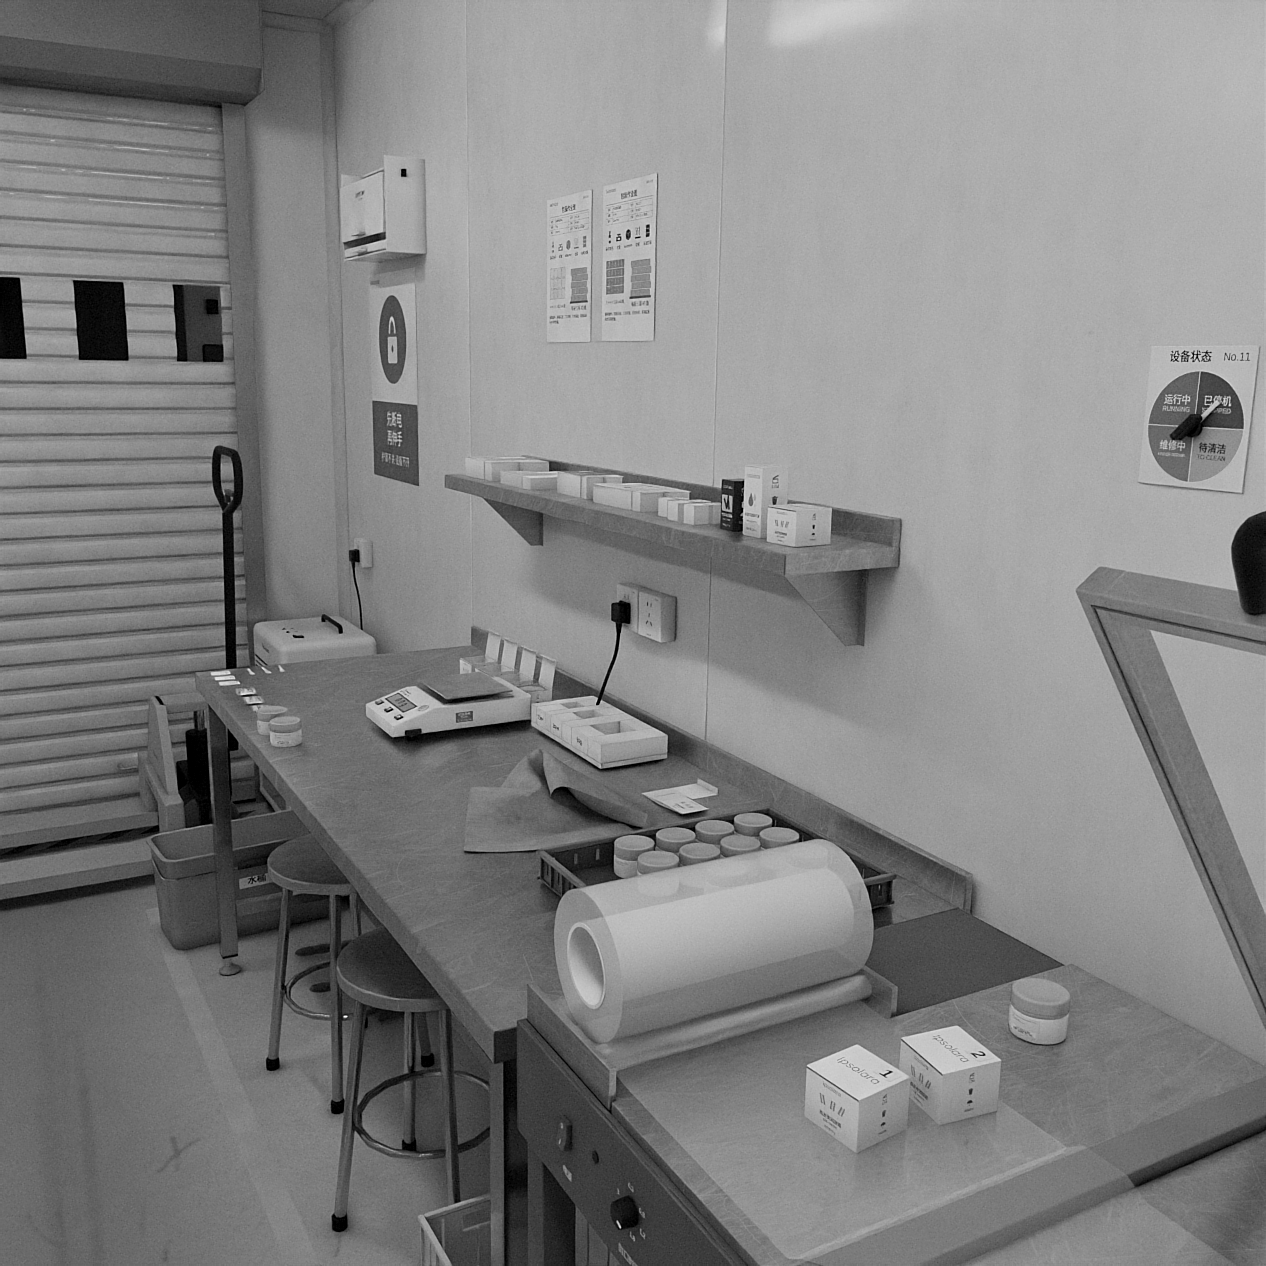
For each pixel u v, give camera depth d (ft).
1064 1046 4.113
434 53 10.351
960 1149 3.559
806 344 6.301
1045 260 4.915
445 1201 7.279
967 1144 3.583
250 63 11.596
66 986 9.692
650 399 7.723
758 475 5.947
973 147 5.197
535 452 9.279
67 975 9.865
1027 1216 3.225
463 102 9.901
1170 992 4.692
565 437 8.812
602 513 6.993
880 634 5.992
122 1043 8.899
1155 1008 4.369
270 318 13.062
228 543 12.104
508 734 8.040
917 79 5.450
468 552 10.656
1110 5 4.548
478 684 8.268
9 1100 8.194
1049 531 5.016
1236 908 3.456
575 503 7.366
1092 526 4.824
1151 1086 3.890
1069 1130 3.657
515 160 9.148
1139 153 4.495
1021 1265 3.101
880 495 5.905
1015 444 5.135
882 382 5.823
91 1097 8.244
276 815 11.179
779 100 6.320
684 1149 3.539
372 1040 8.993
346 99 12.527
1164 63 4.374
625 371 7.970
